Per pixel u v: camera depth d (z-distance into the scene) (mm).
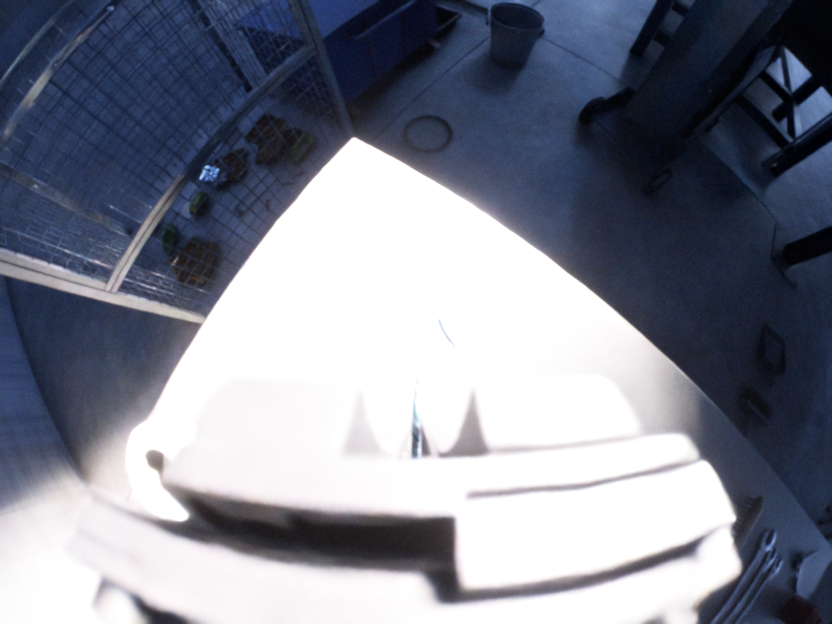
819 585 779
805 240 1024
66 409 1339
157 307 872
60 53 233
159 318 1365
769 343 1151
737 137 1334
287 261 449
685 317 1215
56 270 480
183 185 712
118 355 1356
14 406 1090
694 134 1205
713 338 1190
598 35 1487
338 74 1124
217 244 1187
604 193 1319
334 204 458
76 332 1404
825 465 982
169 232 1160
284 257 451
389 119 1434
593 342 408
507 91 1428
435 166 1379
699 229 1267
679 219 1281
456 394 410
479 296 426
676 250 1261
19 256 373
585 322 413
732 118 1357
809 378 1092
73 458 1292
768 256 1218
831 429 1014
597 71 1434
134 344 1357
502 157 1369
